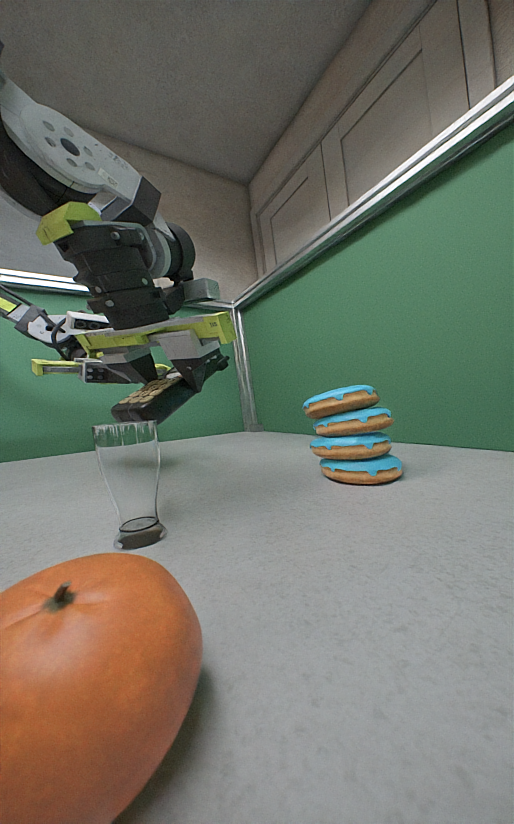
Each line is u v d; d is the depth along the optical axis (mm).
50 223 207
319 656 112
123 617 78
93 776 59
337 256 665
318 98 937
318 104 940
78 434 812
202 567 181
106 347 313
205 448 709
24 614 78
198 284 307
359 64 801
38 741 57
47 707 60
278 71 894
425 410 536
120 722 63
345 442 323
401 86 722
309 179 1017
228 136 1097
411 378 551
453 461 400
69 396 806
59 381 796
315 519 241
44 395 777
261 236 1311
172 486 379
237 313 1059
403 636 119
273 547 200
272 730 88
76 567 96
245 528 234
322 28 798
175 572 178
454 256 466
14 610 79
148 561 106
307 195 1046
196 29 780
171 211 1163
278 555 189
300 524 234
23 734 57
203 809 72
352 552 186
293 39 817
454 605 134
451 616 127
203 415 1004
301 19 776
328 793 73
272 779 77
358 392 324
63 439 794
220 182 1279
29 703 60
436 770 76
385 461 324
